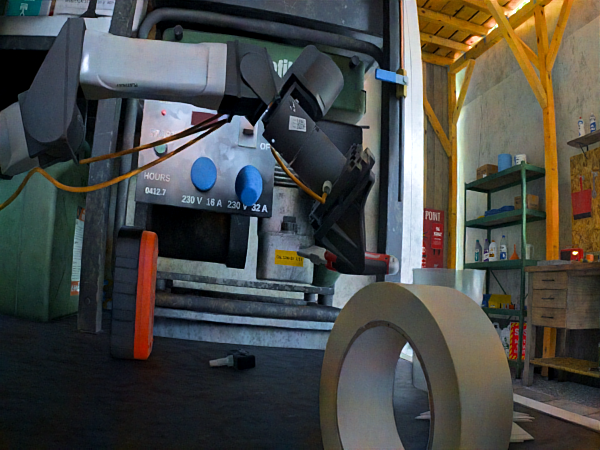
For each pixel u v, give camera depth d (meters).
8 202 0.419
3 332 0.584
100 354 0.585
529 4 4.198
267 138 0.545
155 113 0.875
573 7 3.697
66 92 0.422
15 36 0.737
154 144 0.536
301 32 0.919
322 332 0.906
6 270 0.727
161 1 0.890
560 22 3.713
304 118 0.537
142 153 0.863
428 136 5.984
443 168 5.991
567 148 3.849
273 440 0.351
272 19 0.948
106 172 0.759
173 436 0.329
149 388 0.458
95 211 0.749
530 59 4.233
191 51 0.494
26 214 0.745
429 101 6.039
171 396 0.442
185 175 0.878
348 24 0.926
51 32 0.751
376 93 1.594
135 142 1.401
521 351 3.831
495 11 3.914
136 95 0.492
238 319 0.841
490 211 4.593
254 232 1.471
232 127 0.906
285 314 0.861
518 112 4.702
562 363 3.231
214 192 0.887
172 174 0.873
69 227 0.855
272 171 0.916
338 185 0.529
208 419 0.385
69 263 0.867
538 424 0.396
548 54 3.925
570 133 3.805
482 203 5.409
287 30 0.913
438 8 4.889
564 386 3.352
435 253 5.835
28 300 0.733
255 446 0.333
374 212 1.552
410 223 1.480
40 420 0.297
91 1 0.882
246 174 0.878
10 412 0.293
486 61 5.411
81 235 0.944
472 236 5.601
